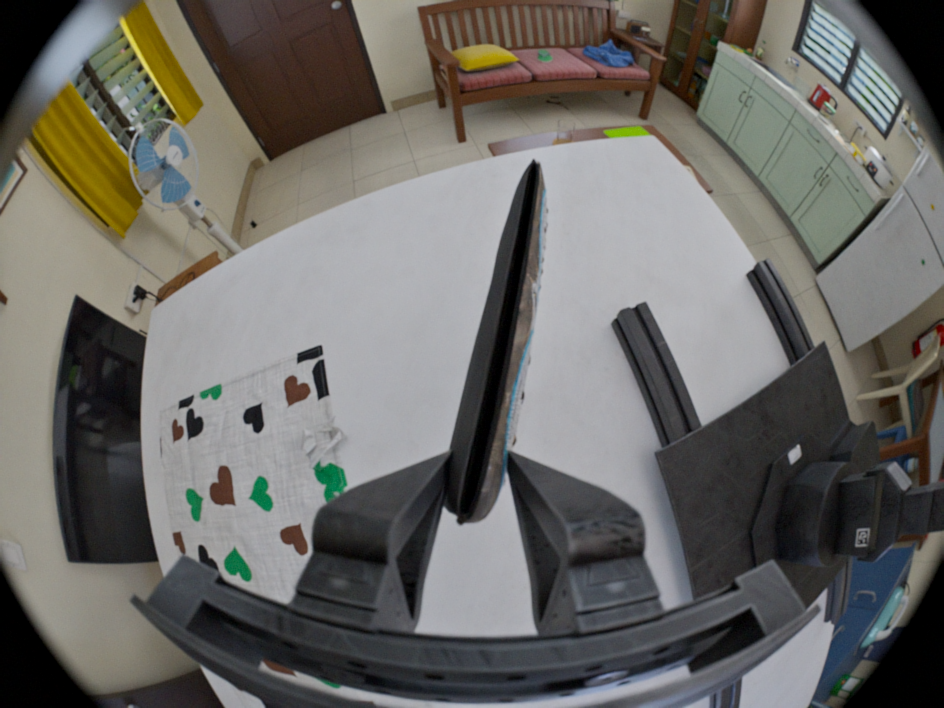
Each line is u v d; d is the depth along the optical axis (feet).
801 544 0.548
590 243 1.411
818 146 2.758
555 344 1.258
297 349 1.365
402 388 1.255
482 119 6.376
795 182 3.871
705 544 0.784
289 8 3.367
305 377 1.308
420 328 1.338
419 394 1.241
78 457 1.103
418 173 5.823
